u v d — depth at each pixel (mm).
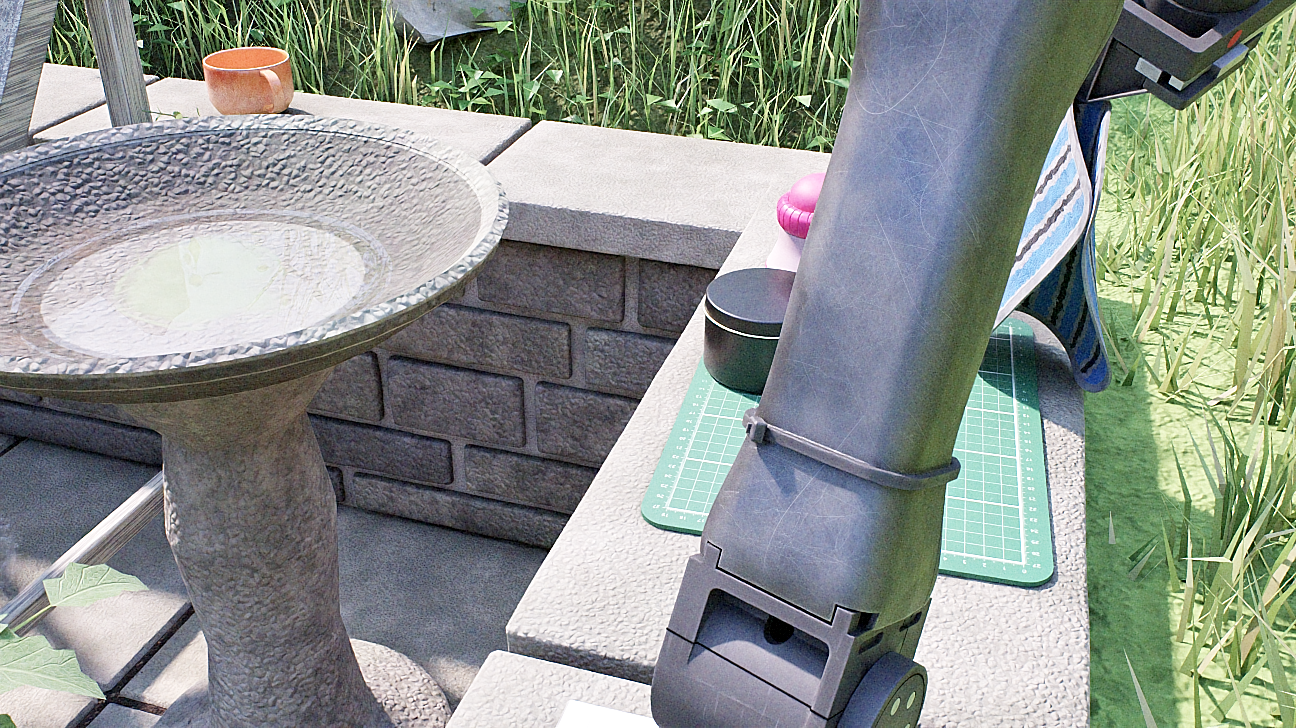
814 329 334
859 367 327
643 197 1239
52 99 1494
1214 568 708
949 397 330
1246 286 872
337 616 1063
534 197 1234
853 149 327
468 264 802
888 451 324
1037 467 690
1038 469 689
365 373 1425
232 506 928
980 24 303
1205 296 1022
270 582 967
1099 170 650
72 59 1732
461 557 1473
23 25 1090
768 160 1341
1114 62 651
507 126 1429
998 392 764
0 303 853
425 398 1417
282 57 1452
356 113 1464
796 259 801
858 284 326
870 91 323
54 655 549
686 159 1340
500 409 1394
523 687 538
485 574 1445
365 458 1495
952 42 308
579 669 550
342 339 724
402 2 1607
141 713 1244
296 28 1659
